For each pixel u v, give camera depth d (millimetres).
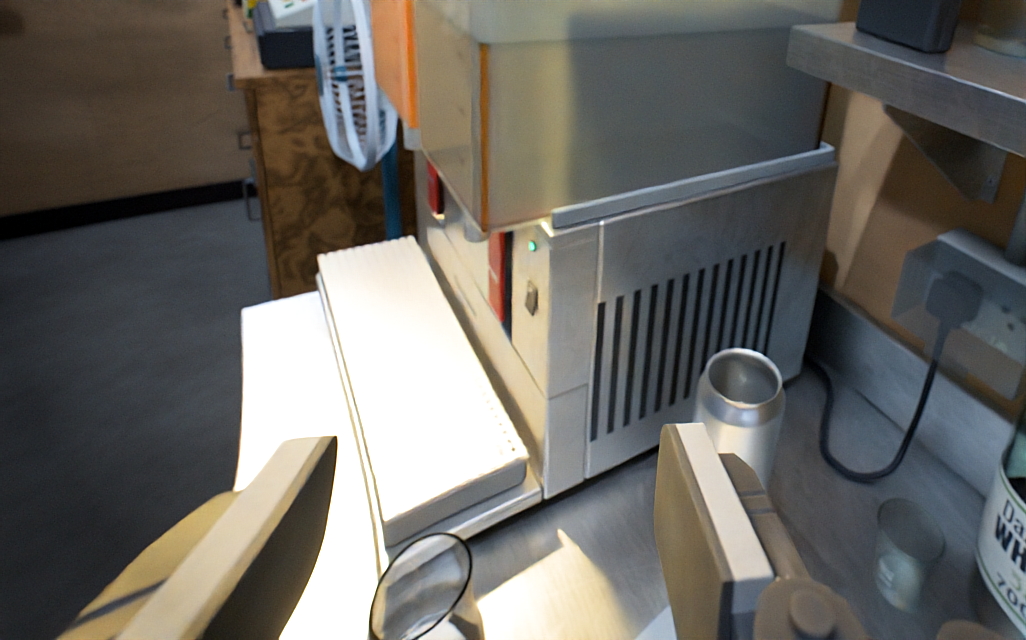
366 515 504
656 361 539
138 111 2352
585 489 544
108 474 1542
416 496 459
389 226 1420
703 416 452
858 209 680
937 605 487
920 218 617
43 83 2226
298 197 1568
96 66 2261
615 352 505
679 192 499
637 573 480
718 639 75
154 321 1943
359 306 649
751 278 579
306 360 648
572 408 497
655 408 558
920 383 618
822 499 557
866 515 546
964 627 72
